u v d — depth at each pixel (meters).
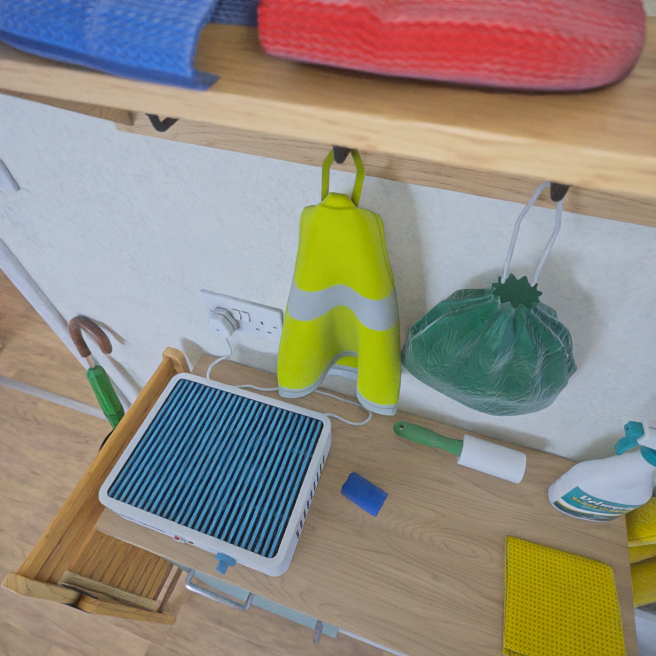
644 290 0.453
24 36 0.225
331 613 0.611
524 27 0.174
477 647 0.586
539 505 0.701
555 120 0.199
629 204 0.373
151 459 0.670
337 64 0.199
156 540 0.671
